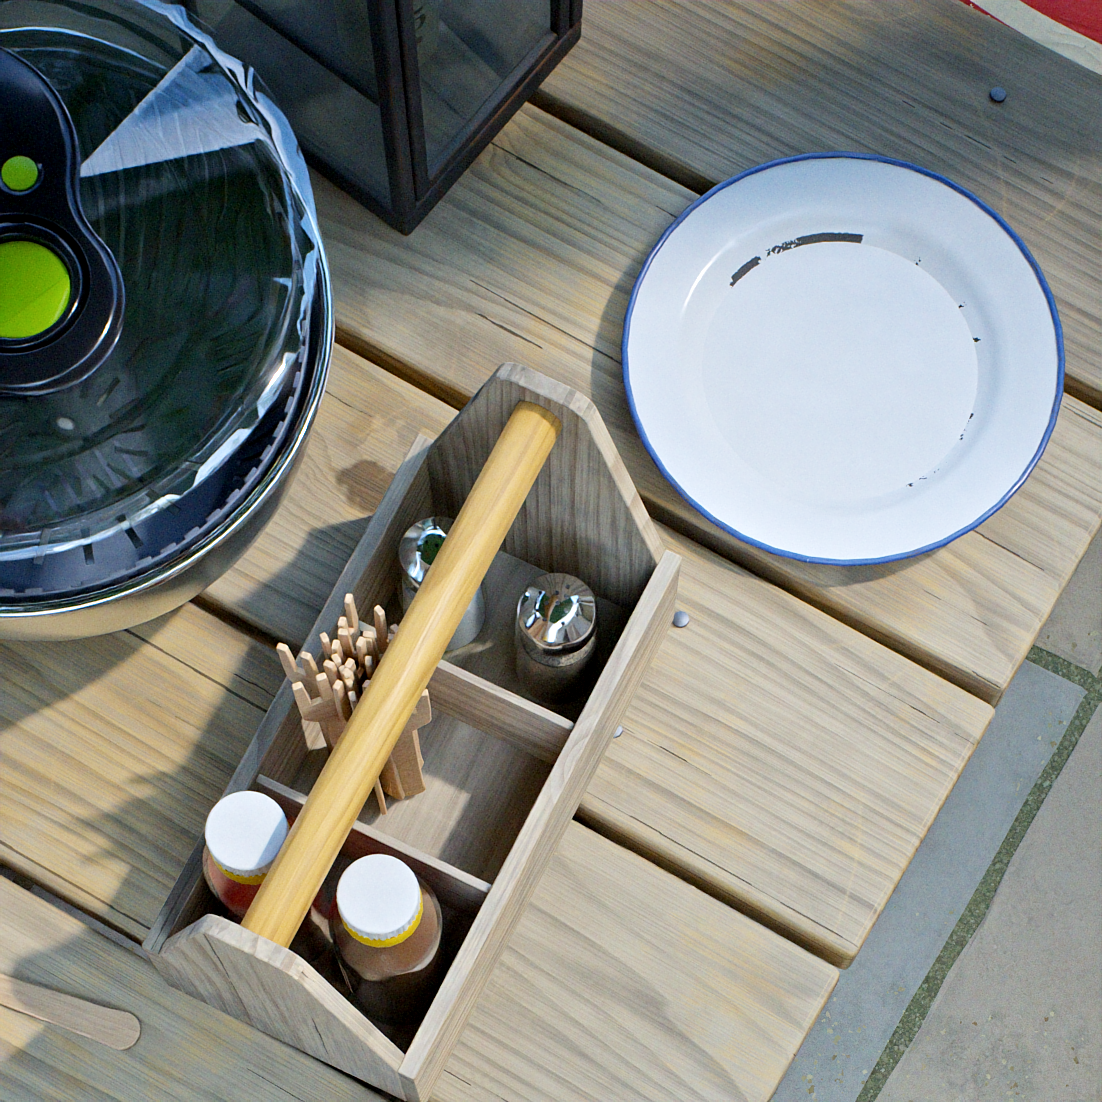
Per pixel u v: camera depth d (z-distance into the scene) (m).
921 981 1.965
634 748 1.222
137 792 1.214
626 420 1.253
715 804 1.217
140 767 1.217
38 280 1.043
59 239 1.042
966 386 1.254
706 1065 1.194
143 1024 1.193
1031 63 1.292
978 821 1.987
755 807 1.218
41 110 1.052
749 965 1.203
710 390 1.251
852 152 1.258
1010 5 1.562
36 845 1.209
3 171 1.046
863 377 1.254
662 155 1.281
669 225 1.250
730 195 1.255
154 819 1.212
